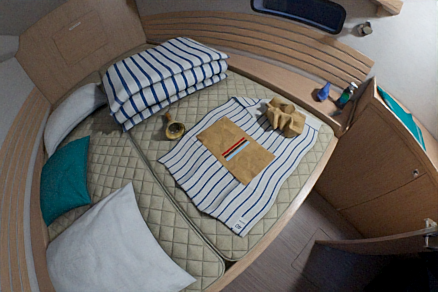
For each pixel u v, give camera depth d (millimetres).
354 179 712
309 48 668
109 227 317
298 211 1062
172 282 283
